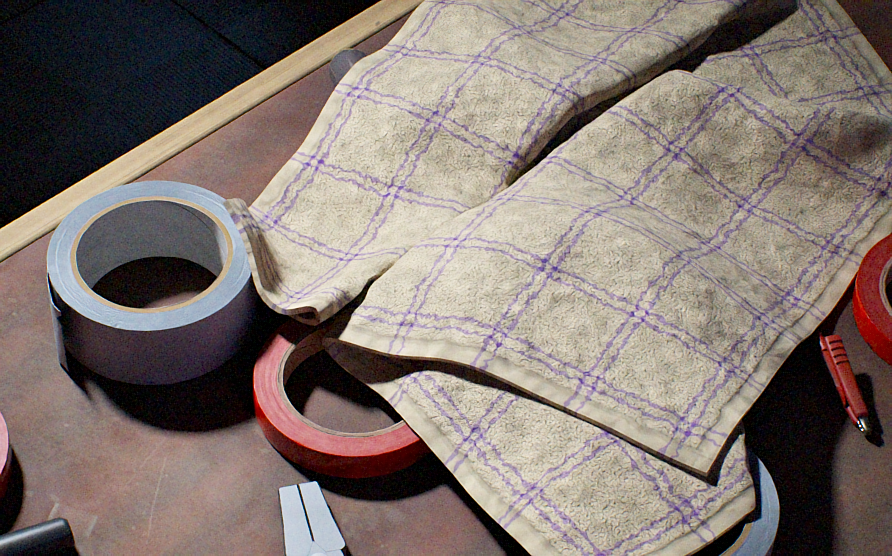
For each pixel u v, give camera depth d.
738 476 1.058
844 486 1.122
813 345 1.188
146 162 1.269
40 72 2.090
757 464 1.072
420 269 1.152
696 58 1.338
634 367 1.100
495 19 1.318
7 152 2.014
